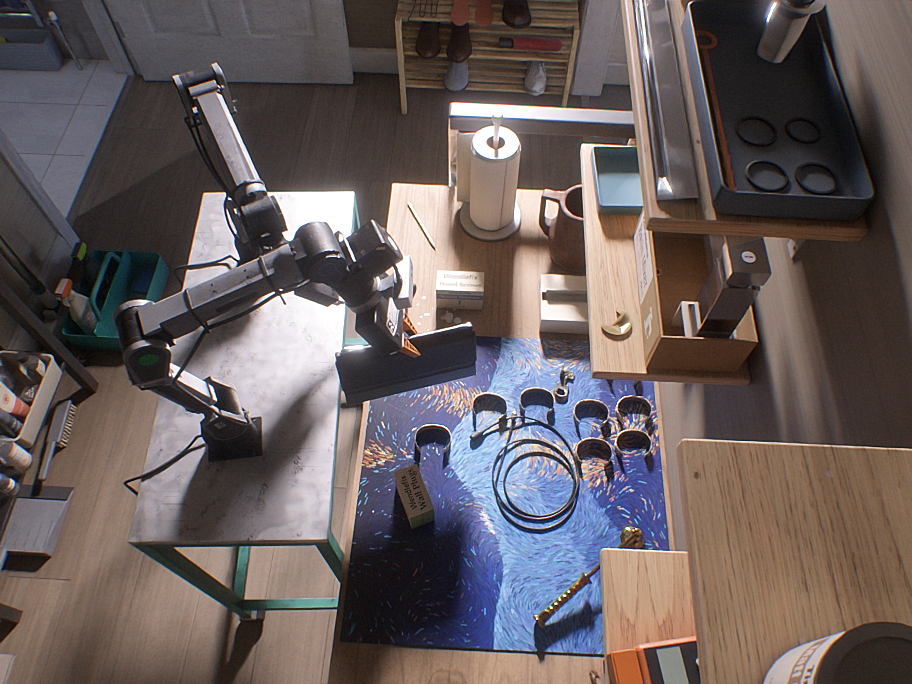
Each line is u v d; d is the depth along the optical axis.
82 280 2.455
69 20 3.011
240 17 2.835
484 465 1.350
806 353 0.814
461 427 1.389
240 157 1.225
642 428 1.396
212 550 2.095
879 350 0.667
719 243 0.882
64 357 2.149
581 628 1.206
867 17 0.712
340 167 2.878
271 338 1.457
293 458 1.327
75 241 2.625
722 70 0.801
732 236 0.831
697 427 1.192
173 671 1.927
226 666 1.937
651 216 0.695
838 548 0.514
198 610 2.009
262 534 1.254
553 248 1.540
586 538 1.284
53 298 2.375
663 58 0.805
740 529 0.519
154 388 1.042
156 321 0.956
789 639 0.481
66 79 3.111
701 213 0.698
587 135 1.584
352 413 2.330
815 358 0.792
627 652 0.767
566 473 1.346
